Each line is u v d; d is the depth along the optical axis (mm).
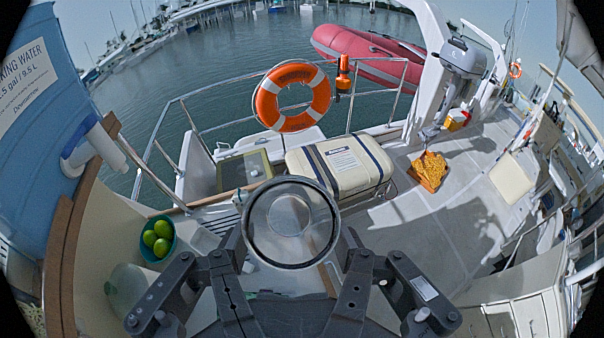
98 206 217
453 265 943
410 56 2579
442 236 1117
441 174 1393
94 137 93
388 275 80
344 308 50
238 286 59
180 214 420
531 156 1003
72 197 88
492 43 1349
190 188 863
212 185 1247
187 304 60
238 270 94
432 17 850
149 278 207
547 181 835
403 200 1374
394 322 779
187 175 868
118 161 127
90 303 90
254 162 1165
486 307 391
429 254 1048
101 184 243
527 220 926
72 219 76
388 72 1550
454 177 1469
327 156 1225
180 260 72
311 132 1742
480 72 701
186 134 1079
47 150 52
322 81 1014
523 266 349
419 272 67
